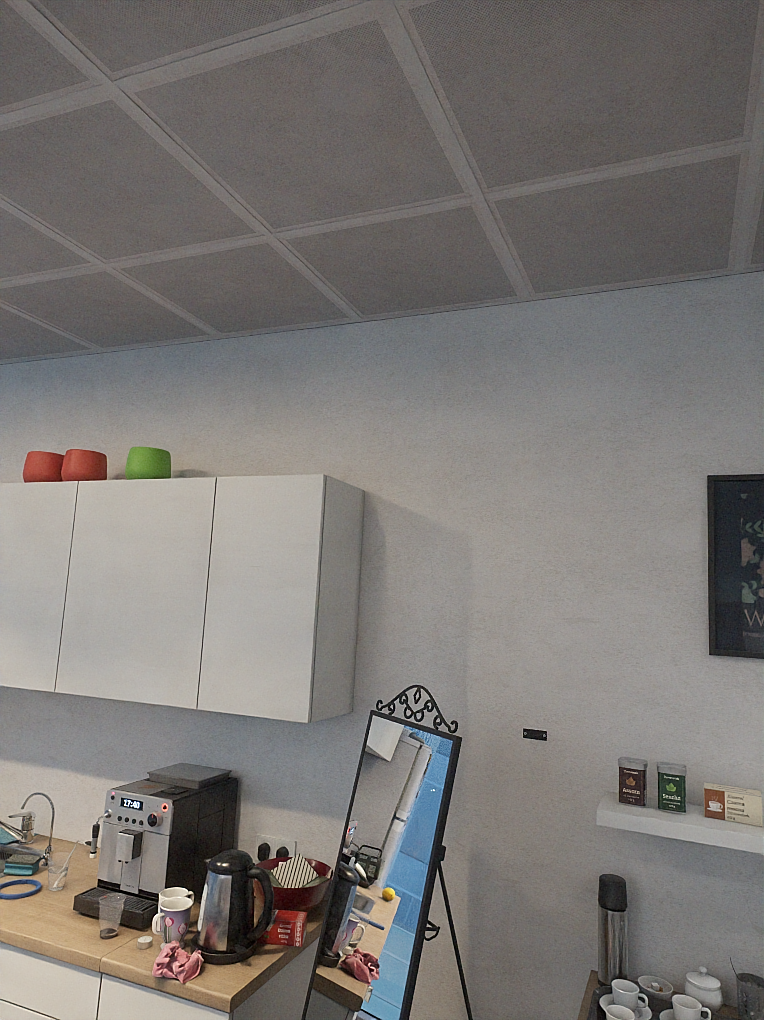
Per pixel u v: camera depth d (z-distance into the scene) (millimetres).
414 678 2307
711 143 1540
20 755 2918
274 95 1460
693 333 2118
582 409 2215
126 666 2385
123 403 2970
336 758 2375
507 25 1261
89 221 1989
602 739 2060
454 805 2201
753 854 1881
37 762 2878
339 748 2376
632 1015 1657
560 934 2035
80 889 2316
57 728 2863
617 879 1931
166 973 1804
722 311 2096
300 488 2216
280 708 2136
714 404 2068
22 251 2189
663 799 1856
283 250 2080
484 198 1770
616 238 1930
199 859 2278
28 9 1286
